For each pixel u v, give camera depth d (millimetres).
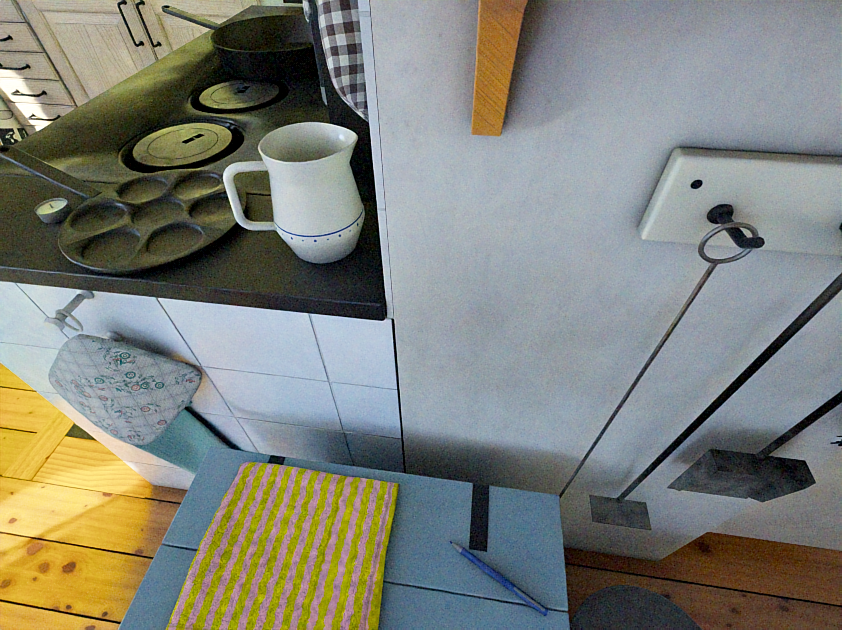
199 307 534
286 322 532
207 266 517
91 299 555
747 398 513
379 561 542
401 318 495
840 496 757
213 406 737
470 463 758
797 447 574
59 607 954
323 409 687
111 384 594
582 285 420
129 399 617
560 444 661
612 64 279
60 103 1822
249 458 651
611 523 670
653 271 395
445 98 309
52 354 681
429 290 455
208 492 617
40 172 602
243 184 645
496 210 371
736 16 252
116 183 651
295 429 757
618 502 689
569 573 994
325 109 835
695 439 596
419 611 519
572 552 1024
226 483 626
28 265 520
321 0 333
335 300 478
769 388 493
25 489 1132
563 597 528
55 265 519
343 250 509
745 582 980
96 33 1589
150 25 1541
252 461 648
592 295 428
